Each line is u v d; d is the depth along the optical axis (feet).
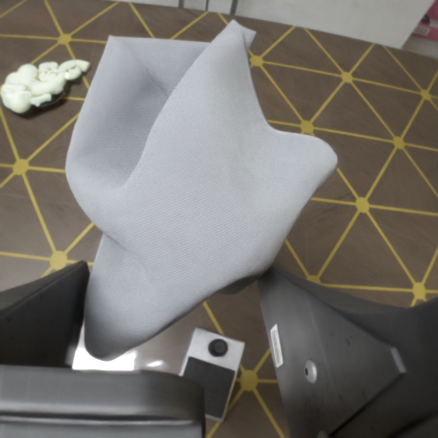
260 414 1.134
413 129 1.661
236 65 0.469
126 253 0.426
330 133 1.574
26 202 1.276
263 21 1.778
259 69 1.650
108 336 0.409
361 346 0.233
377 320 0.221
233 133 0.413
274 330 0.420
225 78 0.446
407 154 1.599
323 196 1.454
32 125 1.390
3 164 1.314
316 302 0.305
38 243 1.230
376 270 1.372
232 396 1.144
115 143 0.455
